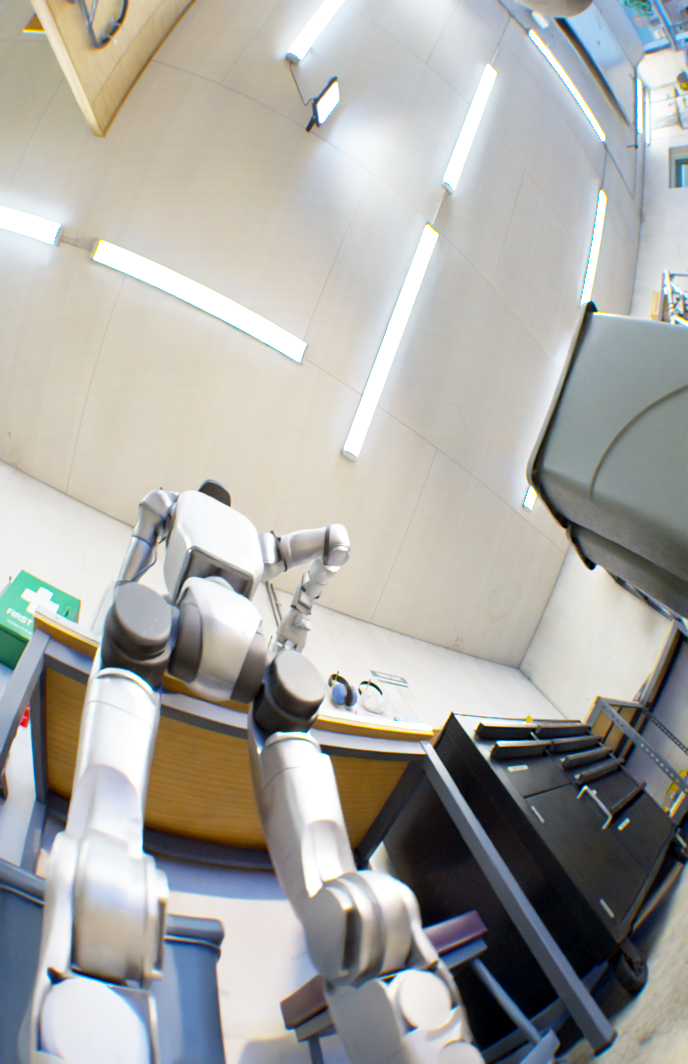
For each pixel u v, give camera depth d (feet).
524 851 2.020
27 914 0.629
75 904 0.387
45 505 5.515
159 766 2.211
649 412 1.841
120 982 0.358
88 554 5.278
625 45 5.881
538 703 10.124
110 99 3.926
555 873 1.709
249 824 2.622
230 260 6.305
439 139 6.668
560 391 2.647
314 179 6.284
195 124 5.156
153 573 6.070
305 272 6.825
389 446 8.413
